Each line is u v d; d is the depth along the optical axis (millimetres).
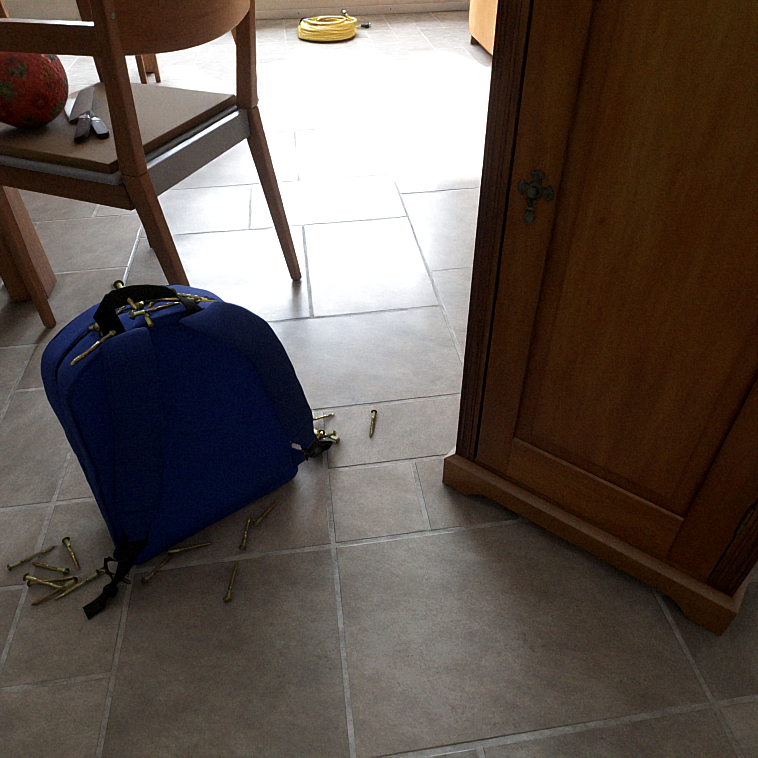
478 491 1077
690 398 742
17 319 1542
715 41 537
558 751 798
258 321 834
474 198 2020
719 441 754
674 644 901
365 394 1316
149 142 1183
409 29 3807
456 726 822
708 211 616
